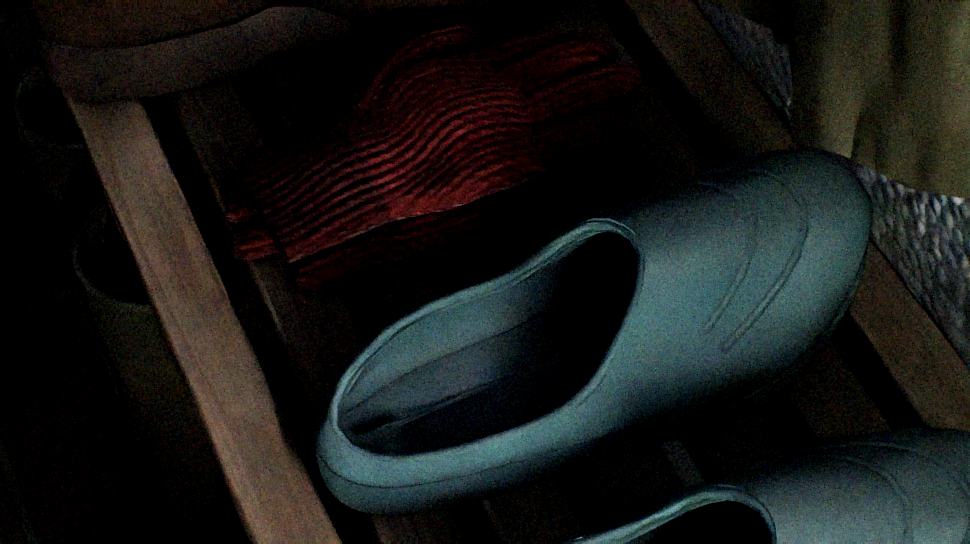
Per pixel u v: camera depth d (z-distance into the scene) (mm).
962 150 541
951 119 534
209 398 822
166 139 1042
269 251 855
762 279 773
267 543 775
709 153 985
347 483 760
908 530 684
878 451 715
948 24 506
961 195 557
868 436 733
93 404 1447
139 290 1084
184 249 875
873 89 557
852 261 798
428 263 866
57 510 1388
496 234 876
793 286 780
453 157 843
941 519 693
